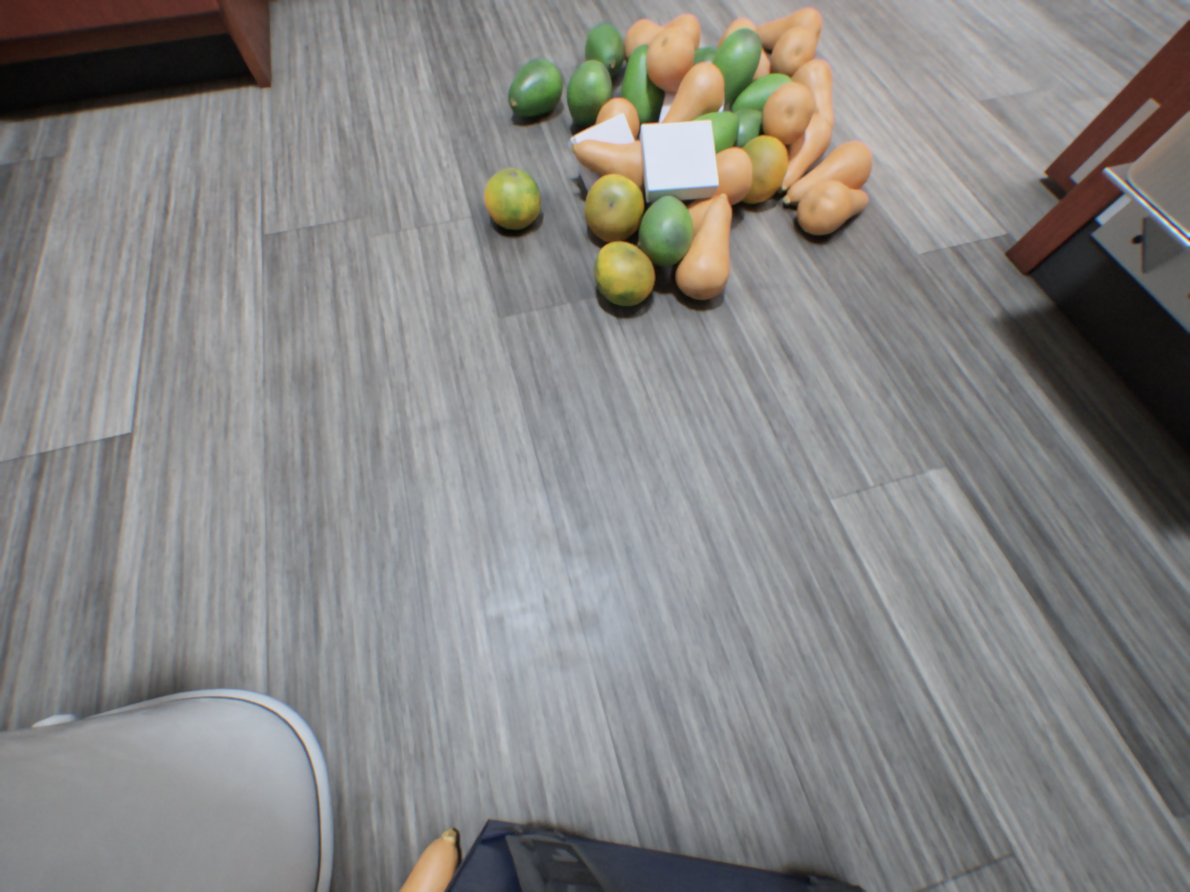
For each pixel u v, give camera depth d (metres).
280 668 0.426
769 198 0.678
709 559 0.467
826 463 0.510
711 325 0.585
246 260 0.625
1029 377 0.556
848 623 0.444
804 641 0.437
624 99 0.696
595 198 0.586
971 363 0.564
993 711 0.414
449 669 0.426
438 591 0.454
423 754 0.399
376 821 0.380
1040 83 0.795
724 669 0.427
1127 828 0.381
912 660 0.431
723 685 0.422
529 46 0.834
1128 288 0.528
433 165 0.704
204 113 0.752
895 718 0.412
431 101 0.768
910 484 0.501
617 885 0.301
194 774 0.298
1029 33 0.858
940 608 0.449
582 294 0.604
